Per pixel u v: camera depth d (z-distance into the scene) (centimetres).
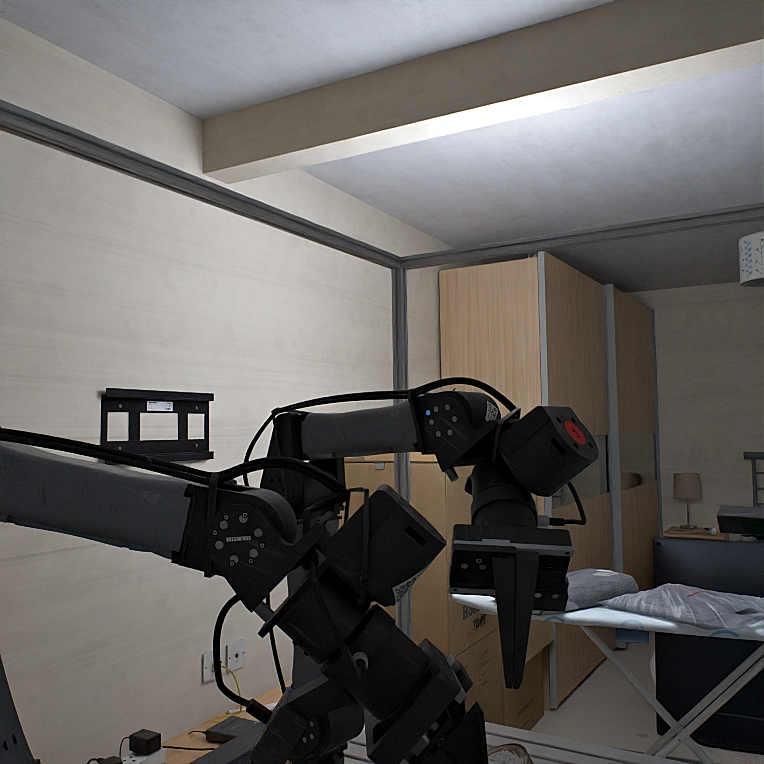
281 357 273.1
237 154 234.1
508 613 60.1
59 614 187.7
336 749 85.8
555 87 184.1
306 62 205.4
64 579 189.4
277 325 271.9
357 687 50.7
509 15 183.4
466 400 71.5
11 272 180.5
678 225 103.4
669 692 319.7
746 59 170.5
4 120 65.2
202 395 233.0
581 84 181.9
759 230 388.9
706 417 531.8
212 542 50.4
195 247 236.5
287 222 99.5
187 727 224.0
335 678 51.0
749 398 518.9
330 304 303.5
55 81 193.9
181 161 232.8
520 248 115.2
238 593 50.0
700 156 281.0
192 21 184.2
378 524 50.8
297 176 287.3
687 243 414.4
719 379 529.0
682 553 330.5
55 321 190.6
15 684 176.5
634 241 408.3
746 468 517.4
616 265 468.2
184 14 181.0
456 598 237.9
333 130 216.5
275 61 204.6
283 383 273.5
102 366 202.8
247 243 259.1
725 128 254.9
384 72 208.9
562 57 183.6
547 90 185.1
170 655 219.4
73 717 189.9
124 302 210.4
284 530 51.3
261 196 267.2
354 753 104.9
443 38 193.8
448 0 176.6
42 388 186.4
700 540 330.5
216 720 224.5
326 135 217.6
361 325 324.3
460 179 303.2
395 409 77.5
